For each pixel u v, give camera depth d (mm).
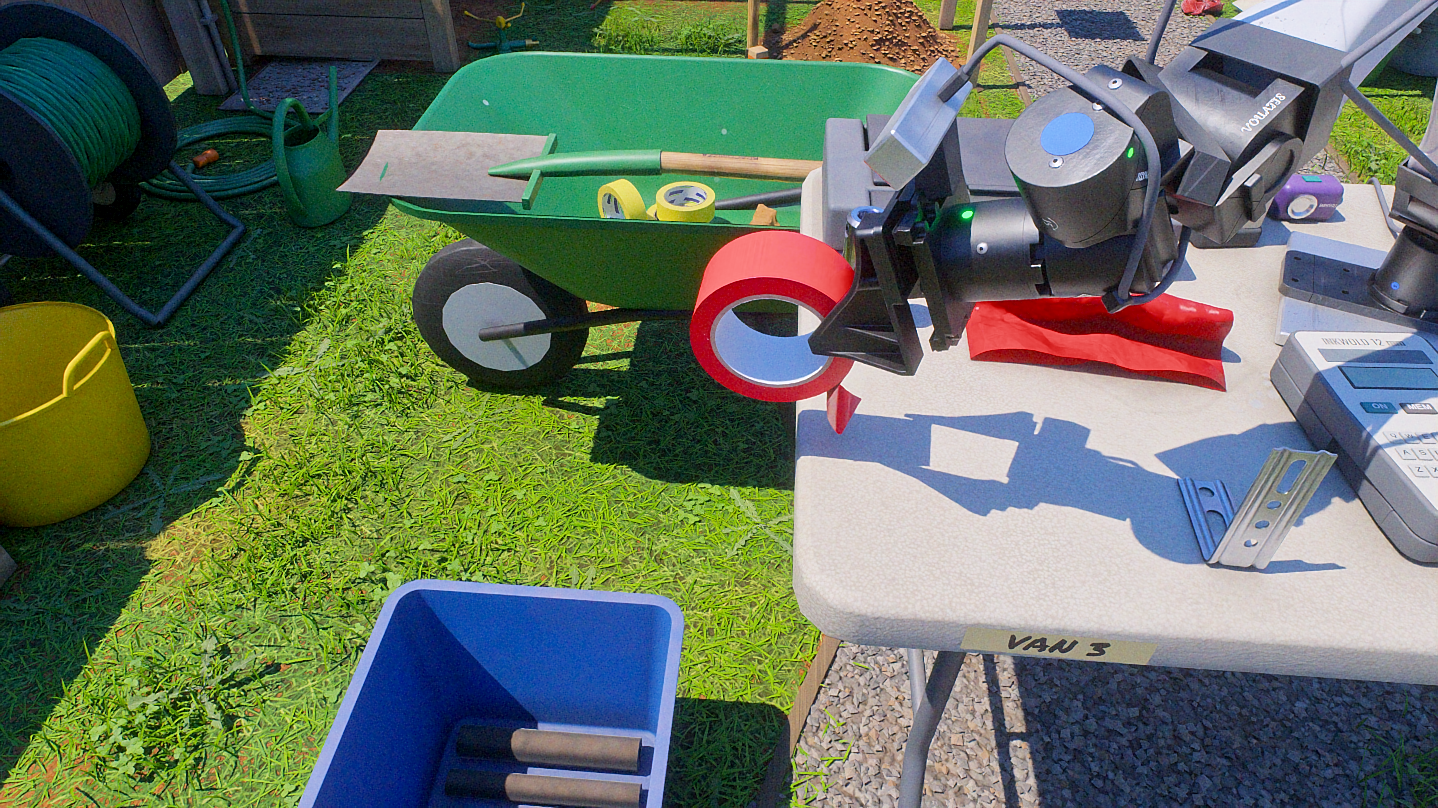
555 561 1531
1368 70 471
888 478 658
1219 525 626
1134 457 675
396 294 2112
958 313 531
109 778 1248
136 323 2025
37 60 1875
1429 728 1309
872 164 463
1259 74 464
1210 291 837
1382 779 1256
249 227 2332
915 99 469
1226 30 468
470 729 1251
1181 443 686
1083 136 409
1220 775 1259
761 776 1255
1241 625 566
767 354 643
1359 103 456
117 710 1323
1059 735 1303
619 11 3540
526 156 1391
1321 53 435
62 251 1875
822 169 983
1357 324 776
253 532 1539
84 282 2144
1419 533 587
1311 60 435
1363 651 560
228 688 1351
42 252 1931
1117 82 410
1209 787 1247
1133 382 739
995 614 572
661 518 1602
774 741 1287
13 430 1423
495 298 1680
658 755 980
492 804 1215
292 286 2134
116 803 1222
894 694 1343
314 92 2946
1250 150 441
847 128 940
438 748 1249
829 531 621
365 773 1048
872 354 564
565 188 1668
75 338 1685
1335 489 651
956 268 504
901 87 1643
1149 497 645
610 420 1792
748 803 1227
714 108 1709
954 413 711
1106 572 595
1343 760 1276
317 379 1855
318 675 1368
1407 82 3055
